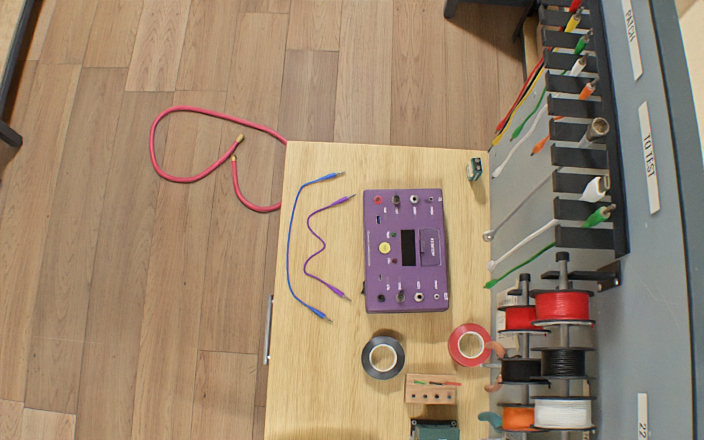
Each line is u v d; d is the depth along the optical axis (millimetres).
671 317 370
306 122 1922
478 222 942
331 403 867
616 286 459
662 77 391
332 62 1982
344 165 968
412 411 864
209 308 1759
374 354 887
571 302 451
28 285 1775
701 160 369
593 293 459
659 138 399
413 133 1912
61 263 1795
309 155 973
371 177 963
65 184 1867
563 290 450
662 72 391
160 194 1856
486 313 903
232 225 1828
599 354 486
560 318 450
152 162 1872
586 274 463
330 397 869
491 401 852
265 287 1776
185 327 1743
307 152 975
